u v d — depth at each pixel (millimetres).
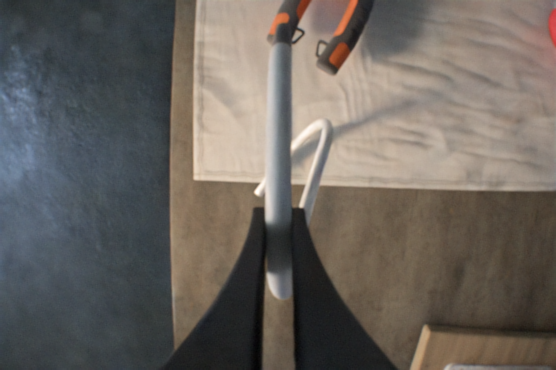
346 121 387
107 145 1158
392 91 383
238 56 381
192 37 380
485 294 408
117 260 1201
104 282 1211
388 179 393
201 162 394
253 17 376
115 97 1141
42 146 1161
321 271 109
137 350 1239
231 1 374
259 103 386
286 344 417
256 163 393
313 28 377
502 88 380
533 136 386
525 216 397
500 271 405
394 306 410
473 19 372
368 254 404
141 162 1163
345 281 407
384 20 375
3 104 1146
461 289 407
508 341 396
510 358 399
